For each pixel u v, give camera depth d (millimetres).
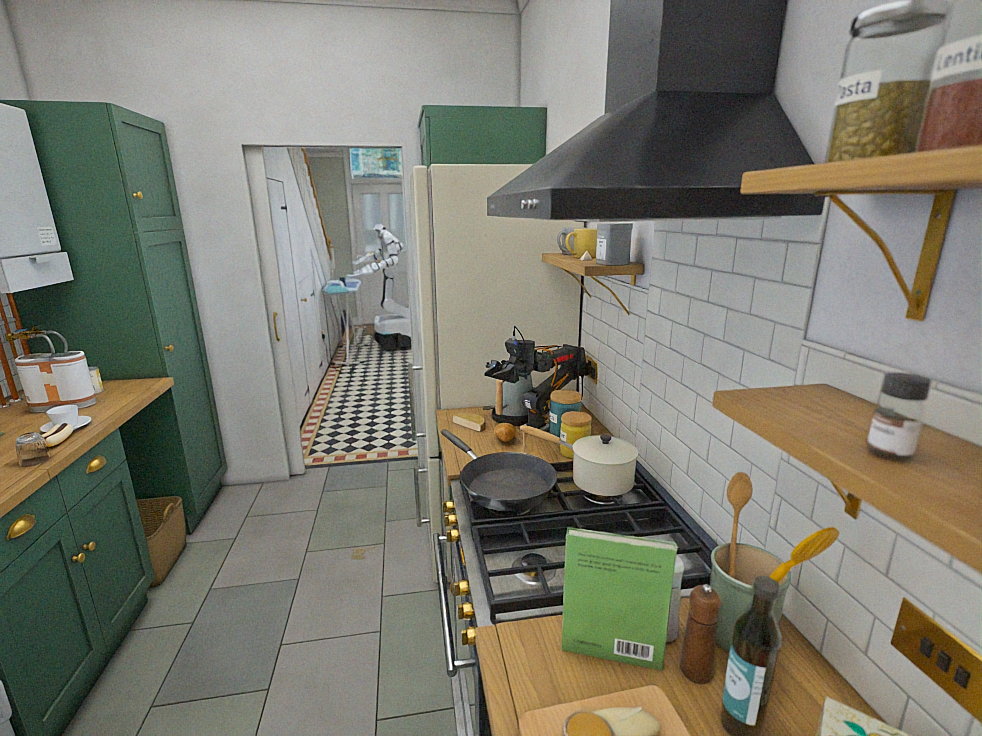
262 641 2108
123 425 2580
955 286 678
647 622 882
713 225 1174
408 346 6642
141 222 2370
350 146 2891
